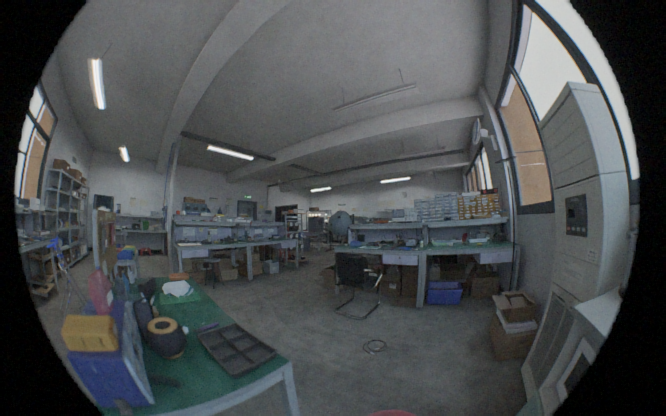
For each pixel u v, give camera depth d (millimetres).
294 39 1521
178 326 348
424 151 3914
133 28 560
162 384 159
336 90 2505
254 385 290
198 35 1143
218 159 5196
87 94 817
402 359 1036
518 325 633
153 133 2881
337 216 6854
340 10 1152
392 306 2077
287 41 1540
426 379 741
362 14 1186
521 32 460
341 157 5612
